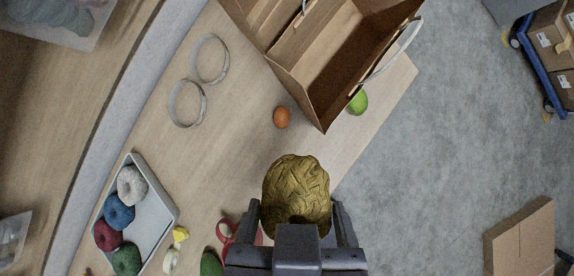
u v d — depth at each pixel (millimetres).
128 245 568
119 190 526
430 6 1268
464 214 1319
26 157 283
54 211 416
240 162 554
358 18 511
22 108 241
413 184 1339
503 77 1245
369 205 1369
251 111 545
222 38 542
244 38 537
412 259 1364
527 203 1269
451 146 1305
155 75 543
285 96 537
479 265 1325
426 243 1351
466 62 1267
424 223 1346
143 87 527
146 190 558
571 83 921
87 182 515
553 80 1036
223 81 547
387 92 518
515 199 1278
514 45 1187
